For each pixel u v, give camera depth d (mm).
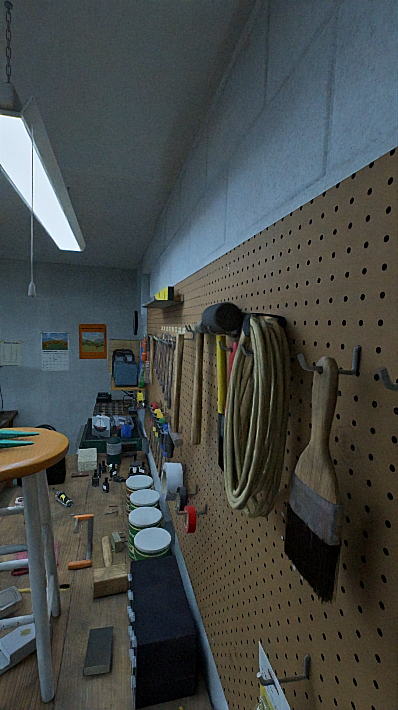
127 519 1624
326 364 323
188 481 1064
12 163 795
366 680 321
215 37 747
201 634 963
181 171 1384
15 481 3770
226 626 701
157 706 833
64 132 1143
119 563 1324
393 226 300
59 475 1941
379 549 309
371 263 325
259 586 552
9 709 815
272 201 578
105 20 715
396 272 296
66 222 1252
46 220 1236
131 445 2411
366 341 329
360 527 332
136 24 721
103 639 975
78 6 685
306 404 428
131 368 2566
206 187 1000
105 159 1322
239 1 662
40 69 861
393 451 295
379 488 310
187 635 844
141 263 3305
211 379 839
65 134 1155
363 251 335
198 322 812
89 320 3842
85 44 778
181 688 850
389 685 295
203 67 834
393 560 293
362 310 335
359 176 343
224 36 743
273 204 574
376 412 315
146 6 680
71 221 1263
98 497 1819
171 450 1153
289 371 446
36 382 3750
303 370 437
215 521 786
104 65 839
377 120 348
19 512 987
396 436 293
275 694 398
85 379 3878
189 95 937
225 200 825
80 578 1239
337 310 373
